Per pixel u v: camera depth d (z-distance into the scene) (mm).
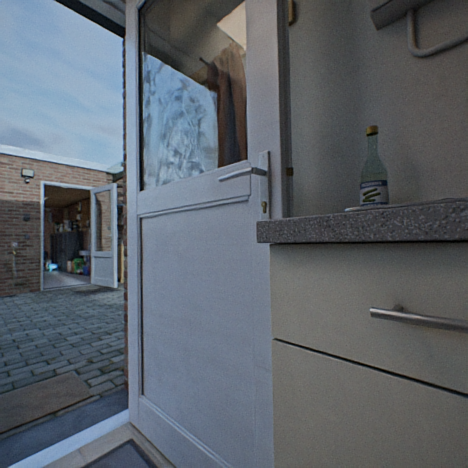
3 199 4679
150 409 1118
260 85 726
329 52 857
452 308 281
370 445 337
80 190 7137
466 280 273
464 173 623
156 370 1117
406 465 309
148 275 1169
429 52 658
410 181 698
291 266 420
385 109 741
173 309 1034
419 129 685
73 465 1021
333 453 370
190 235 962
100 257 5468
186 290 977
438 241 306
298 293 411
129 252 1264
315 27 892
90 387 1588
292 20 938
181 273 999
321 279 385
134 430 1207
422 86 681
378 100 754
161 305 1094
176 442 986
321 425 383
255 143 736
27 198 4929
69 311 3414
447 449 283
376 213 309
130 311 1252
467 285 273
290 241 391
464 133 623
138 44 1237
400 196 714
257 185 730
